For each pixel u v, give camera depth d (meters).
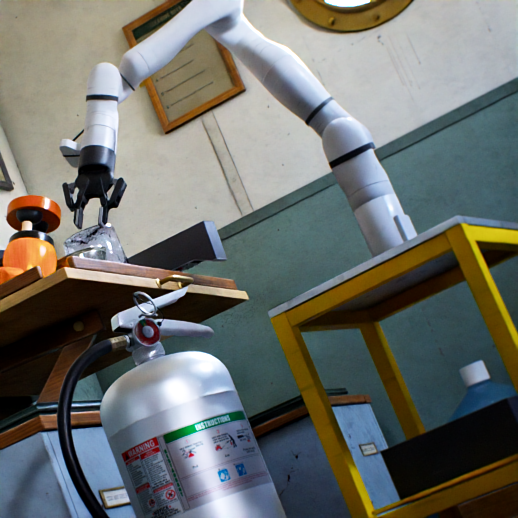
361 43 3.629
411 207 3.550
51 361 3.097
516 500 3.070
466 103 3.495
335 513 3.202
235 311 3.754
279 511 1.704
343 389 3.470
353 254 3.613
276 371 3.693
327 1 3.643
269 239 3.719
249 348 3.731
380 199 2.788
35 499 2.004
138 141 3.908
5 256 2.682
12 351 2.774
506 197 3.444
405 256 2.565
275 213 3.712
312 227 3.666
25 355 2.768
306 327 2.767
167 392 1.693
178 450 1.677
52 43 4.048
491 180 3.462
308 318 2.675
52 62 4.045
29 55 4.081
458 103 3.508
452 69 3.518
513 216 3.434
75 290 2.561
